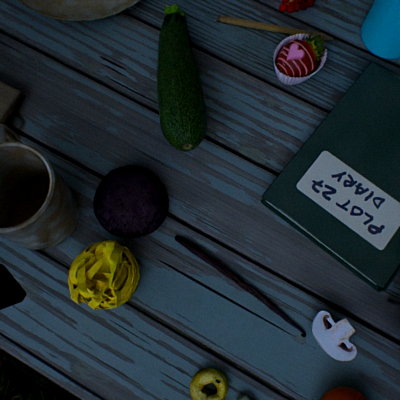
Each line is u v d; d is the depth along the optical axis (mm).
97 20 497
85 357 388
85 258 379
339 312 404
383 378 387
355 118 444
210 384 383
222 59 488
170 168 444
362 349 394
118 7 486
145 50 486
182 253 418
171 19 456
